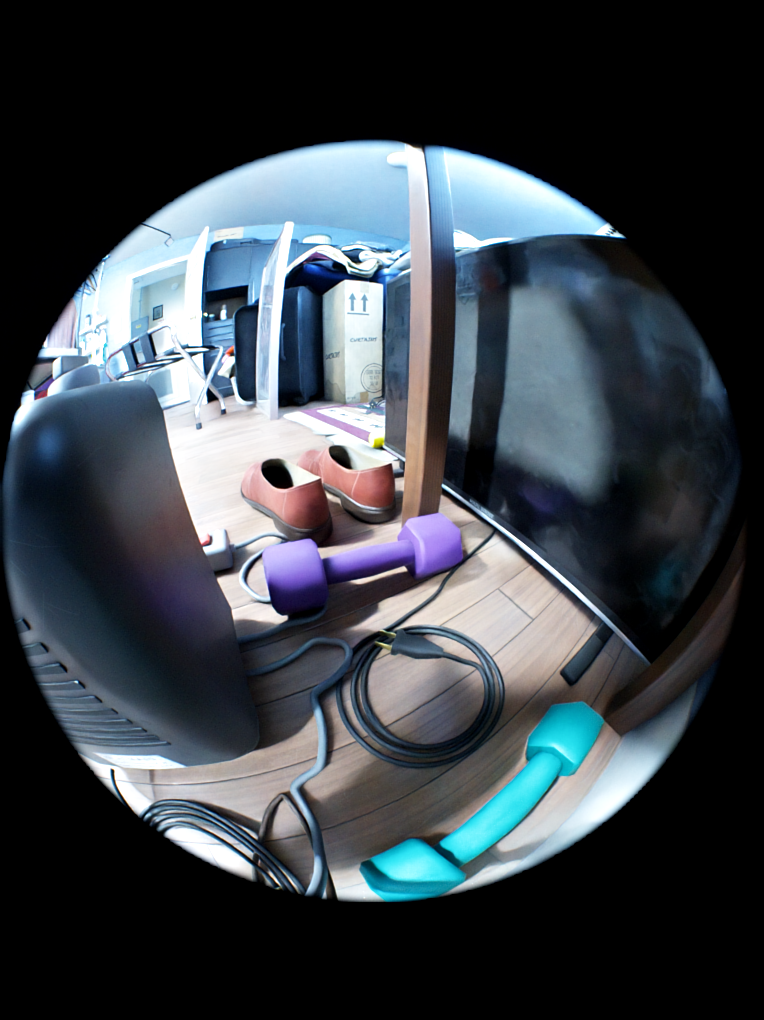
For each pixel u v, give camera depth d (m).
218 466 0.598
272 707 0.167
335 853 0.068
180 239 1.132
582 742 0.088
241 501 0.442
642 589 0.140
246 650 0.210
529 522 0.264
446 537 0.268
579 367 0.157
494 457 0.293
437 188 0.107
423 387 0.251
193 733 0.073
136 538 0.065
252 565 0.307
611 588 0.173
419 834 0.082
